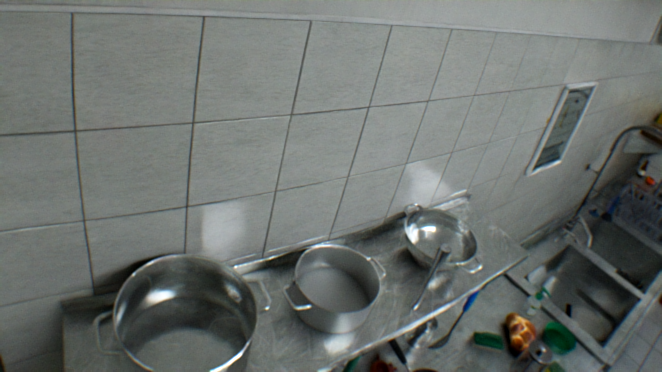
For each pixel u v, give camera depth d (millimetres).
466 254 1068
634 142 2550
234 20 656
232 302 794
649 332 2610
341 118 880
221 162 761
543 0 1130
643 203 2763
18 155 548
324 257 979
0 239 579
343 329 812
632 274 2364
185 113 678
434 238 1151
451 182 1280
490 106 1206
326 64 794
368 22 802
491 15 1016
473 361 1430
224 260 882
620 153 2657
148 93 628
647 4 1703
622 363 2334
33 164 566
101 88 583
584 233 2360
